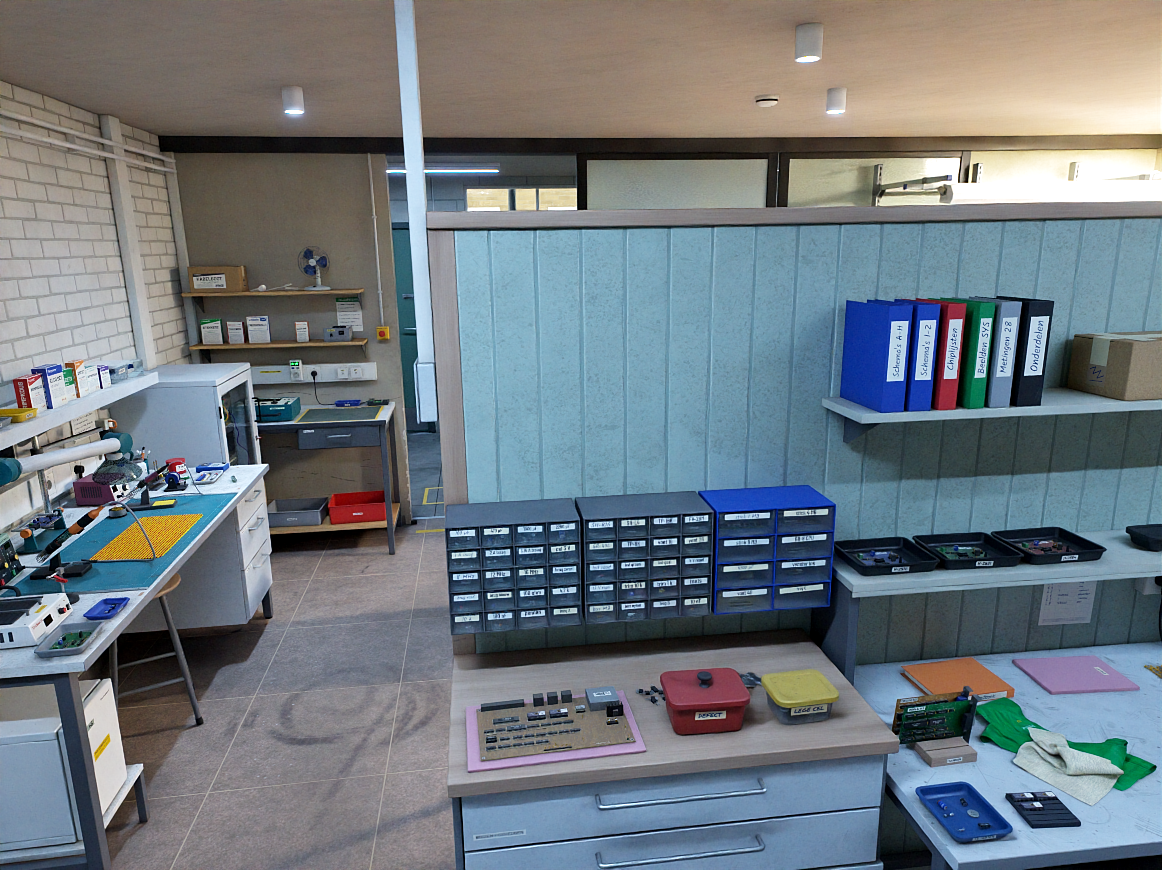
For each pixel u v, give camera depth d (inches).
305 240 189.57
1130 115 174.34
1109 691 74.93
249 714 125.45
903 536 77.41
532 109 149.20
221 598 138.58
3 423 101.66
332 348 196.36
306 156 185.24
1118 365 69.05
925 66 118.78
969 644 81.41
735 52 107.19
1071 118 176.28
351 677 135.52
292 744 117.68
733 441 72.68
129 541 112.39
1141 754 66.03
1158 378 68.62
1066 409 67.55
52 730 85.23
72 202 138.46
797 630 77.47
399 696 129.53
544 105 145.12
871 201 203.17
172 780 110.42
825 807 61.63
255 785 108.97
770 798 60.75
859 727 62.04
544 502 70.46
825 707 62.24
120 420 148.10
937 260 71.16
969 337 66.10
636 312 68.66
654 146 192.68
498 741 60.31
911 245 70.52
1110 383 69.98
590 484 71.86
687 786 59.50
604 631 75.58
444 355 67.26
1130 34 103.27
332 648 145.41
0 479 85.82
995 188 176.74
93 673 136.98
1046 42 106.12
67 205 136.87
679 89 132.21
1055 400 69.52
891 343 64.33
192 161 182.38
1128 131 201.77
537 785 57.20
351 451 203.11
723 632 77.30
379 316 196.02
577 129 176.12
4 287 117.38
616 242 67.01
